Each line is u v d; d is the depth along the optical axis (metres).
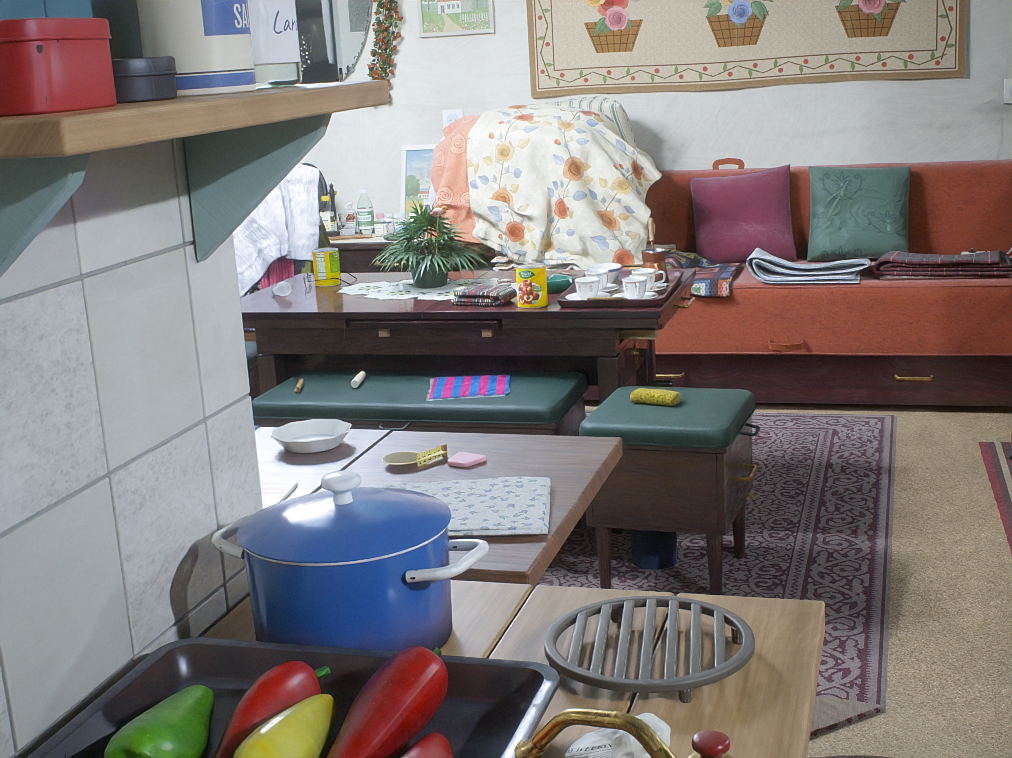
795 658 1.025
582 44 5.068
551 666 1.019
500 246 4.617
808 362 4.471
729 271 4.575
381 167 5.421
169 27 0.949
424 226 3.746
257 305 3.675
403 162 5.356
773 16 4.850
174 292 1.108
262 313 3.573
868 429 4.251
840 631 2.851
